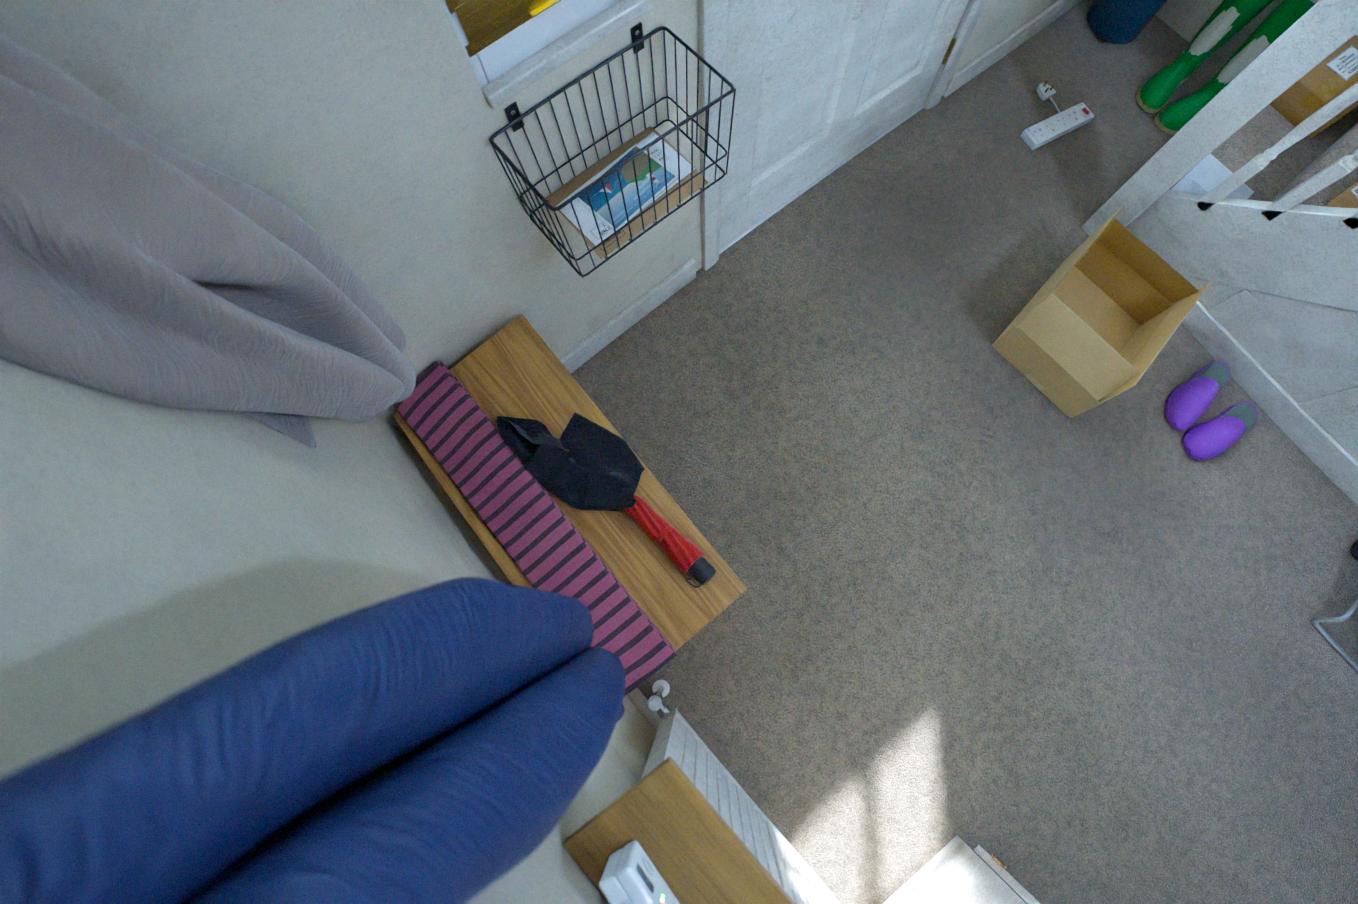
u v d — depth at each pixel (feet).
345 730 0.881
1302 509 5.236
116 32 1.541
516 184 3.045
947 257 5.782
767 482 5.356
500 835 1.051
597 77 2.945
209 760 0.663
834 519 5.284
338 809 0.918
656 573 3.759
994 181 5.962
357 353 2.537
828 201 5.914
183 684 1.183
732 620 5.123
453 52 2.292
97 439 1.432
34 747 0.879
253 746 0.721
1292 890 4.585
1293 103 5.261
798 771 4.863
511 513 3.772
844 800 4.807
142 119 1.725
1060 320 4.775
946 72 5.644
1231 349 5.327
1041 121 6.011
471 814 1.016
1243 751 4.808
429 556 3.122
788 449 5.413
